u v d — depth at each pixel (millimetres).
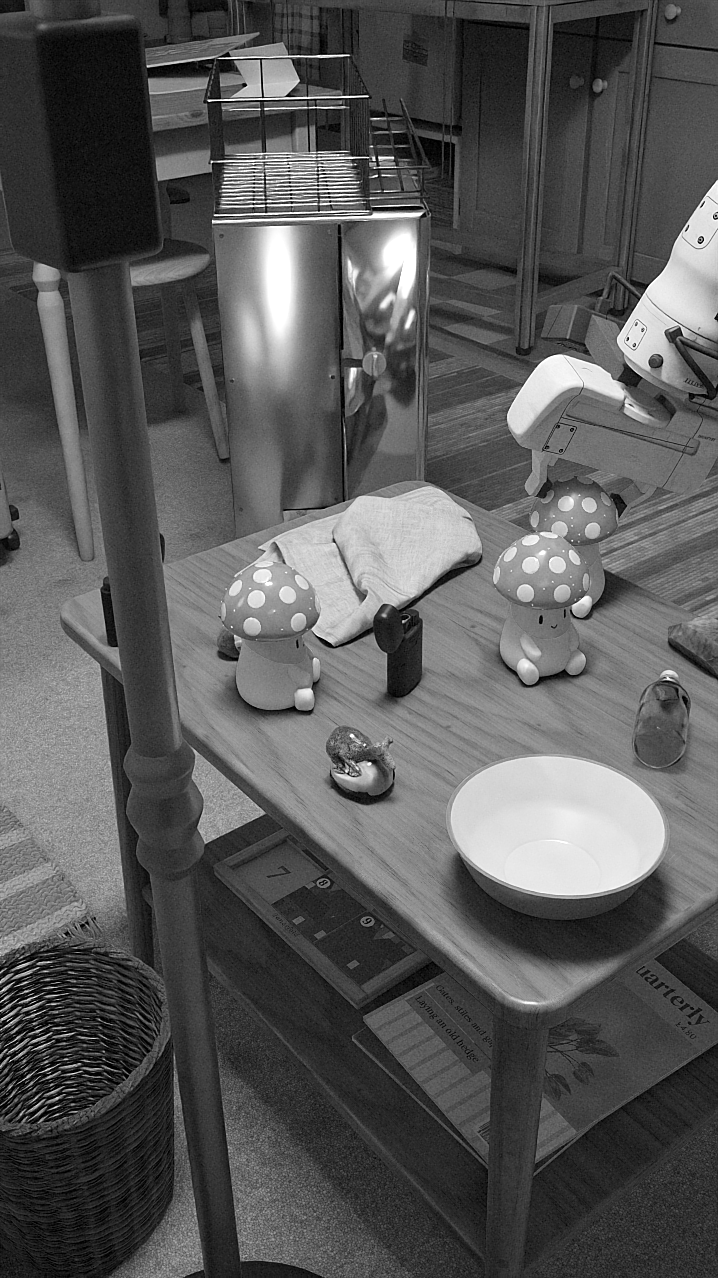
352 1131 1280
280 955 1249
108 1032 1220
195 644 1106
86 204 496
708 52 3127
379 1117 1086
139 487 575
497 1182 890
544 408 1026
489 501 2525
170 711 644
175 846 684
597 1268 1152
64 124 477
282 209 1767
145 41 5096
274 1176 1238
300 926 1265
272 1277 1122
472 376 3139
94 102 482
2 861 1620
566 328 1131
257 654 992
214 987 1447
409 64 3999
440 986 1197
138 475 572
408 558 1201
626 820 851
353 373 1807
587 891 825
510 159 3800
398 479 1901
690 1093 1103
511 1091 839
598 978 773
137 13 5095
